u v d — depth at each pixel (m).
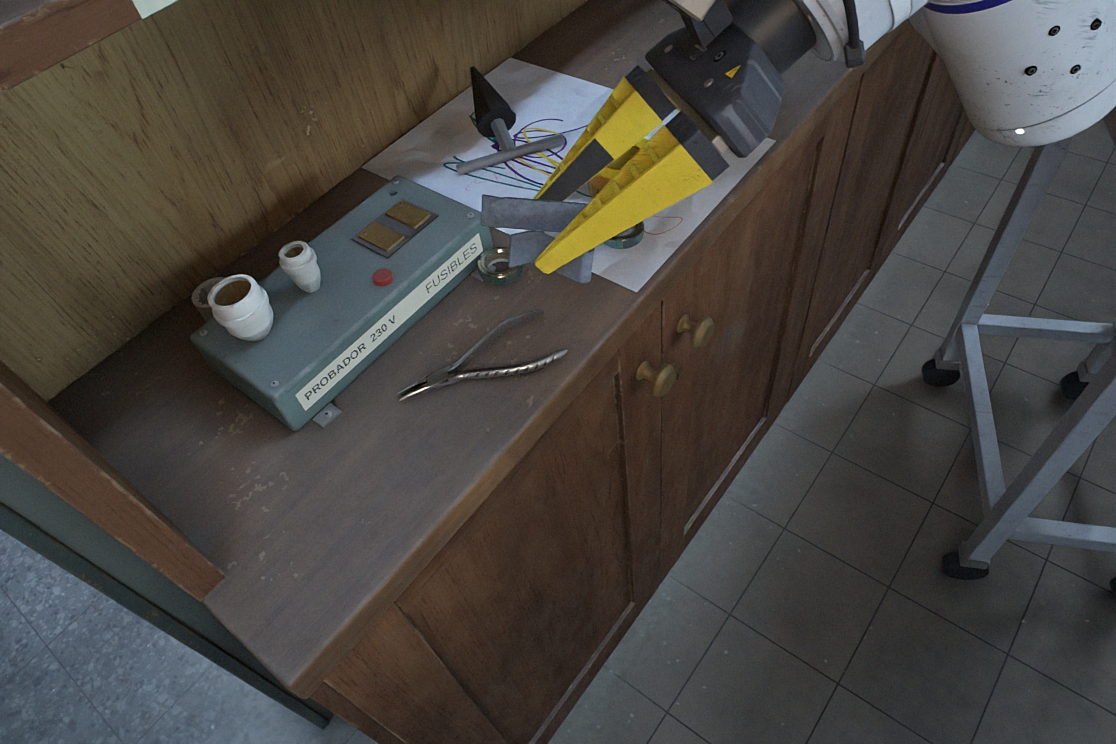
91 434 0.564
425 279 0.582
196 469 0.533
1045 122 0.470
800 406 1.524
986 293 1.290
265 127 0.642
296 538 0.489
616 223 0.421
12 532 0.629
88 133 0.530
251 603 0.463
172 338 0.620
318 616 0.453
